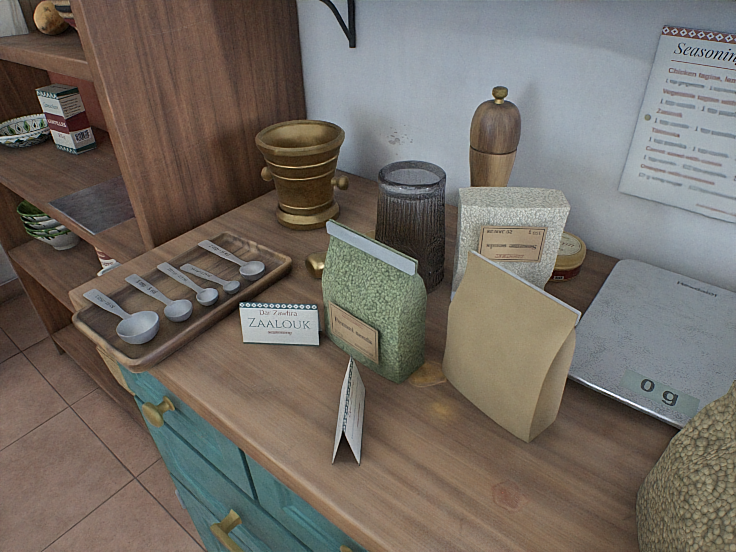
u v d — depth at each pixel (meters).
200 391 0.429
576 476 0.353
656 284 0.510
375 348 0.418
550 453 0.370
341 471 0.363
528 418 0.363
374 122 0.726
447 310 0.512
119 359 0.447
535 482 0.351
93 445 1.411
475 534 0.321
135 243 0.812
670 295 0.494
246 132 0.720
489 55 0.569
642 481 0.347
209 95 0.649
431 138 0.676
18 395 1.570
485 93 0.595
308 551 0.490
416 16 0.602
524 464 0.363
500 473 0.358
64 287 1.294
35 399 1.556
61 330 1.682
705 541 0.237
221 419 0.407
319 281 0.559
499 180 0.542
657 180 0.513
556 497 0.340
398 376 0.425
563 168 0.578
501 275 0.357
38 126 1.311
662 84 0.467
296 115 0.787
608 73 0.498
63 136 1.152
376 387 0.429
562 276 0.541
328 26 0.694
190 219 0.697
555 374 0.347
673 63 0.453
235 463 0.496
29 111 1.375
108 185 1.006
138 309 0.515
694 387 0.394
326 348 0.470
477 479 0.354
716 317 0.464
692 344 0.435
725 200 0.479
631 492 0.341
